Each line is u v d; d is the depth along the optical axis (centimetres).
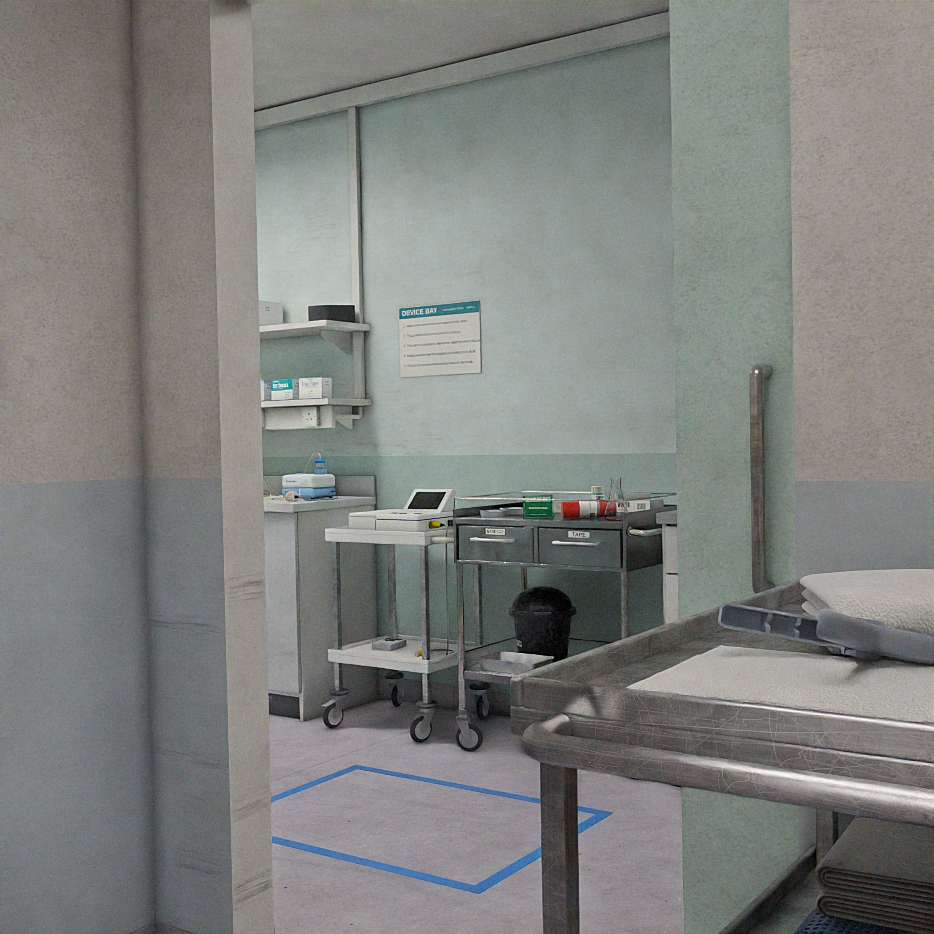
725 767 80.5
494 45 458.2
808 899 151.6
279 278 542.0
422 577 439.2
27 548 228.9
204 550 242.9
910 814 73.3
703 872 196.2
